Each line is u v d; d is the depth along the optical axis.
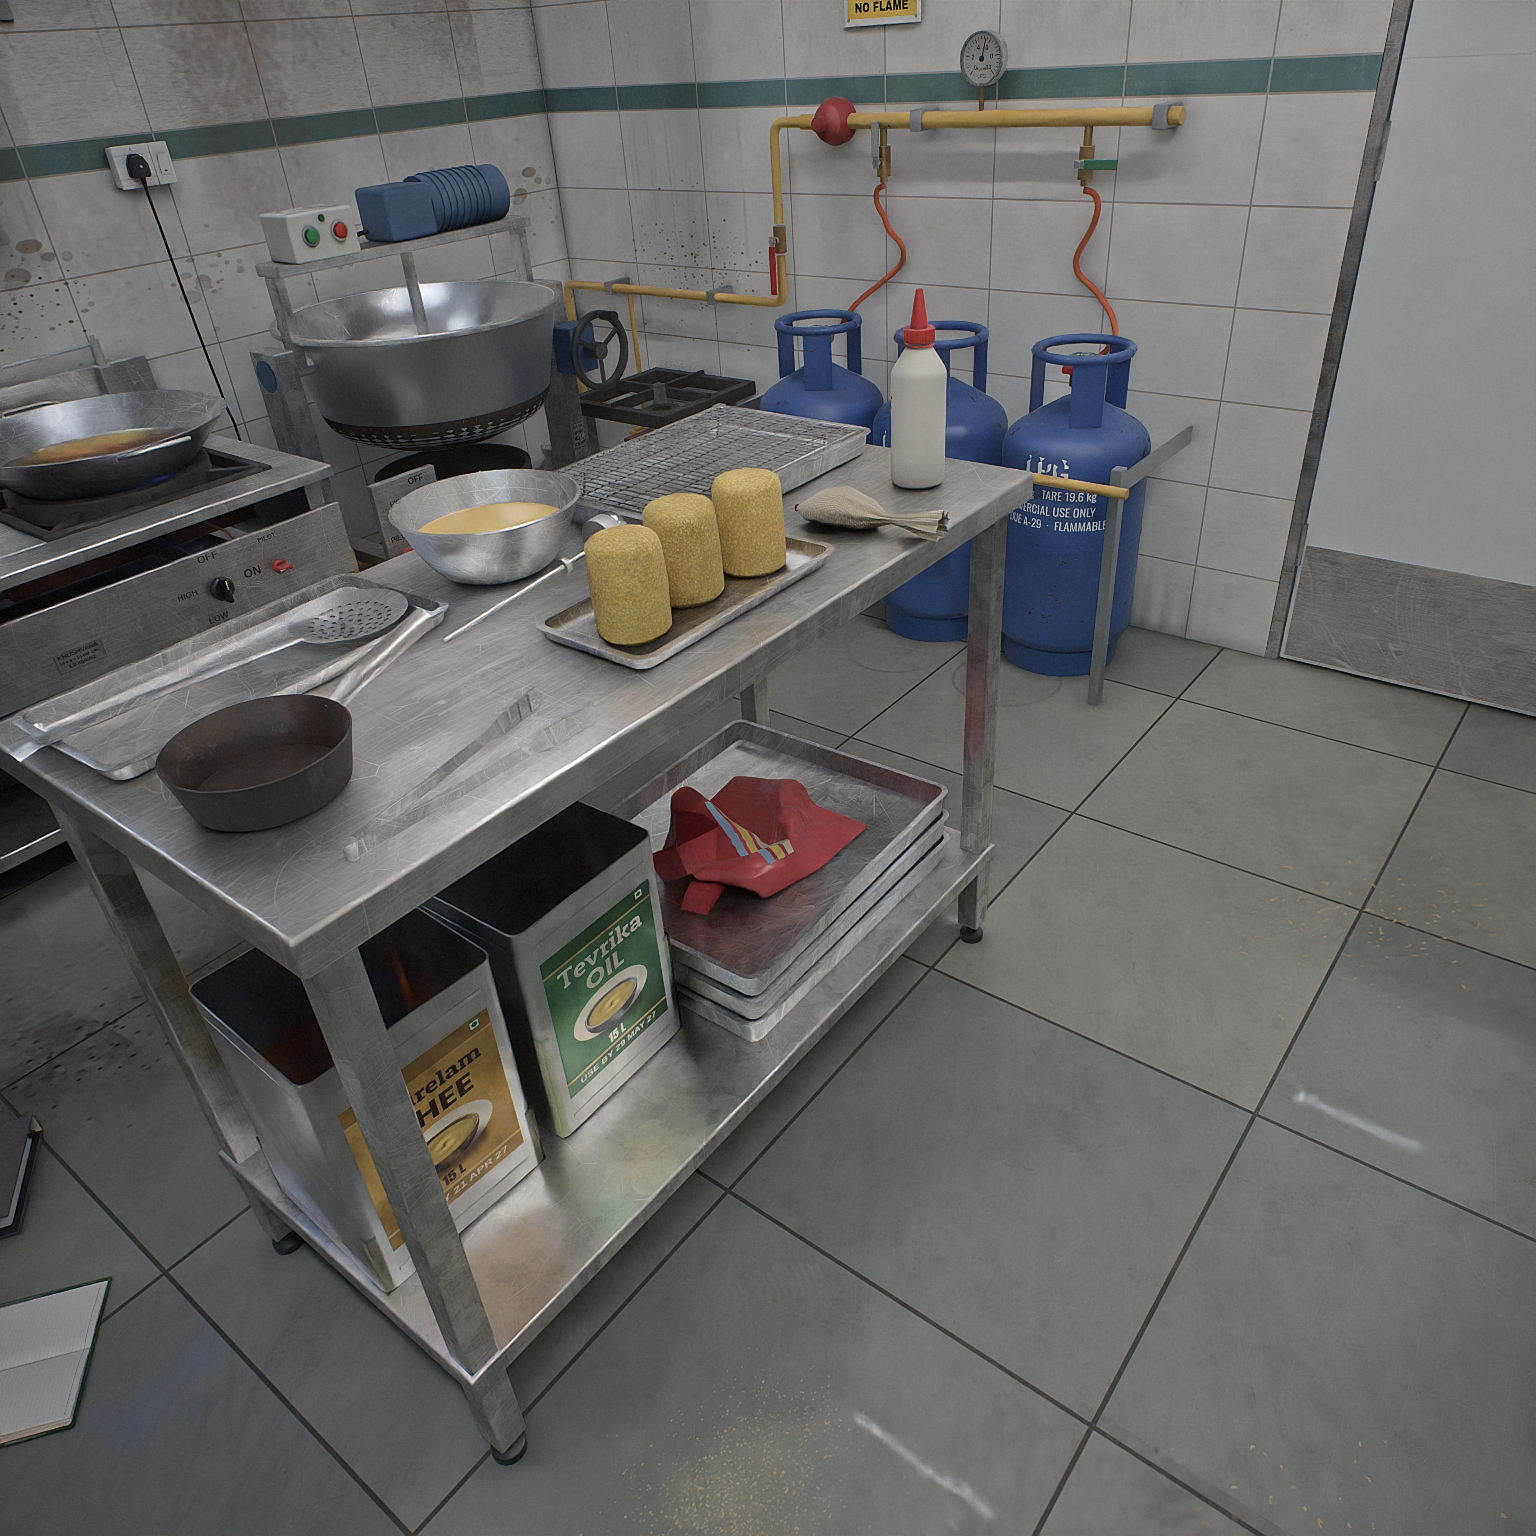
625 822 1.442
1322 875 2.101
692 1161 1.425
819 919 1.579
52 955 2.139
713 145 3.084
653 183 3.266
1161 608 2.909
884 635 3.029
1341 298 2.338
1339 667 2.703
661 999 1.539
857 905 1.667
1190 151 2.380
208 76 2.644
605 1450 1.326
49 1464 1.353
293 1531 1.274
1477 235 2.153
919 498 1.504
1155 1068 1.748
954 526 1.429
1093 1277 1.468
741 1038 1.584
